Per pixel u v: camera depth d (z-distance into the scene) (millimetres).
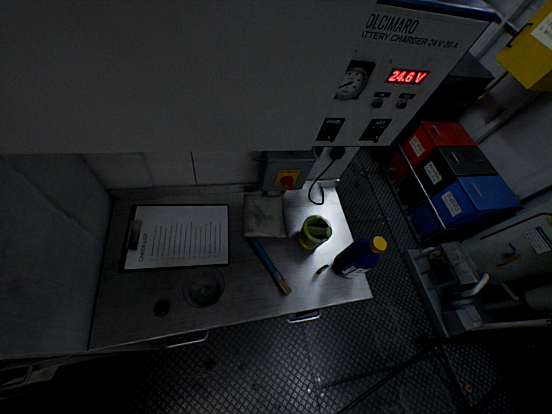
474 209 1569
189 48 202
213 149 311
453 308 1621
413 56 430
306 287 786
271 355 1420
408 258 1874
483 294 1824
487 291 1843
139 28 184
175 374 1296
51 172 521
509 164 1801
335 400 1367
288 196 954
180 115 258
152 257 741
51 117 233
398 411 1396
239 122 280
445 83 1705
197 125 273
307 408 1326
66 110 230
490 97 1896
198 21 187
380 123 563
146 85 223
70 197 583
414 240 2025
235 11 186
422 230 1976
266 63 226
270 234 849
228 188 882
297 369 1409
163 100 239
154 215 810
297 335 1499
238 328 1459
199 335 1405
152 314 670
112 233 760
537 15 1329
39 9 164
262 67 228
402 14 365
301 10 193
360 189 2199
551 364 1638
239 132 294
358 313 1636
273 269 774
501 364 1640
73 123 243
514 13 1669
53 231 515
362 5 198
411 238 2029
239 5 183
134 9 174
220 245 799
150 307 677
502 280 1546
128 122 254
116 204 809
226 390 1301
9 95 209
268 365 1393
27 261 440
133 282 701
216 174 817
